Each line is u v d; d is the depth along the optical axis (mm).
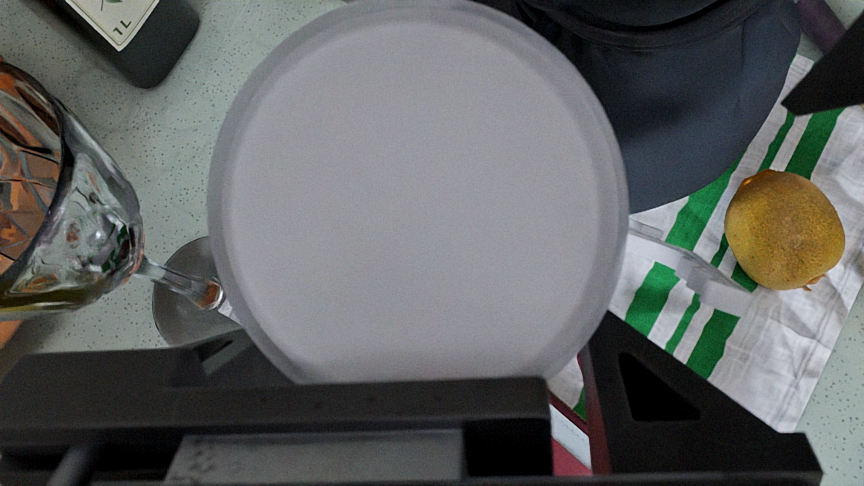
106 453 103
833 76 112
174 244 369
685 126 270
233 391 97
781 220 292
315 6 397
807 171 338
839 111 344
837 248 294
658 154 279
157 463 100
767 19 258
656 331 327
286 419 91
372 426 90
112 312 363
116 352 107
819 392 313
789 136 344
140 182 381
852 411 310
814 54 355
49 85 404
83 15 321
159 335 357
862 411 309
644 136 272
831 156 339
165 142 385
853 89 110
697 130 273
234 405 94
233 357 121
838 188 335
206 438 93
